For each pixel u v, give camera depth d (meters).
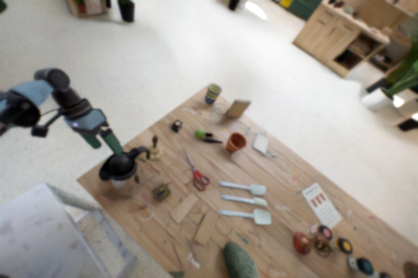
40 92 0.315
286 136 2.175
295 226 0.759
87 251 0.532
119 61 2.020
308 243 0.683
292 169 0.931
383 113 3.379
